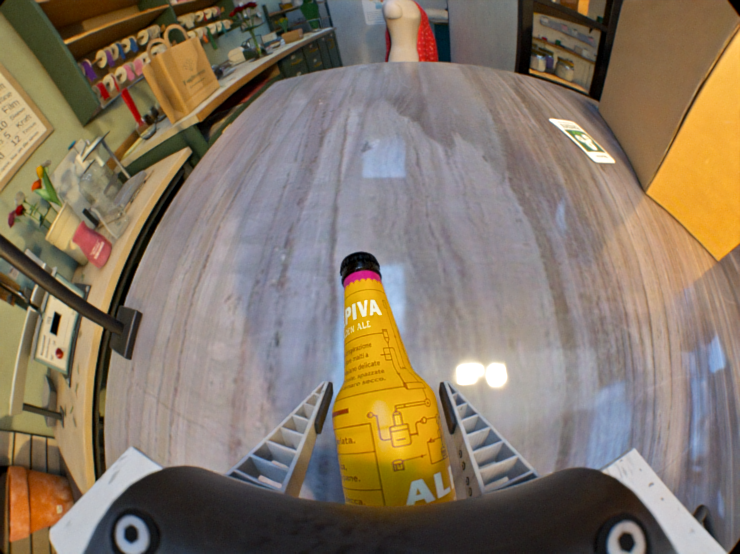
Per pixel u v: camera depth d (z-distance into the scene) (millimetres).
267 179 269
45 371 267
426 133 268
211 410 152
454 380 143
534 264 170
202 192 291
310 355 165
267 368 164
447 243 190
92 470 163
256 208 246
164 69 380
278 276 199
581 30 978
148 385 166
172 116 560
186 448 135
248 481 57
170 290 215
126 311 201
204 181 305
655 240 149
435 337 158
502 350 146
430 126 276
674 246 136
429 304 170
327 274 193
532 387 130
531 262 171
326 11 1763
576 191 199
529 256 174
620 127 222
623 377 108
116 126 592
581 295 150
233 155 324
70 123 288
